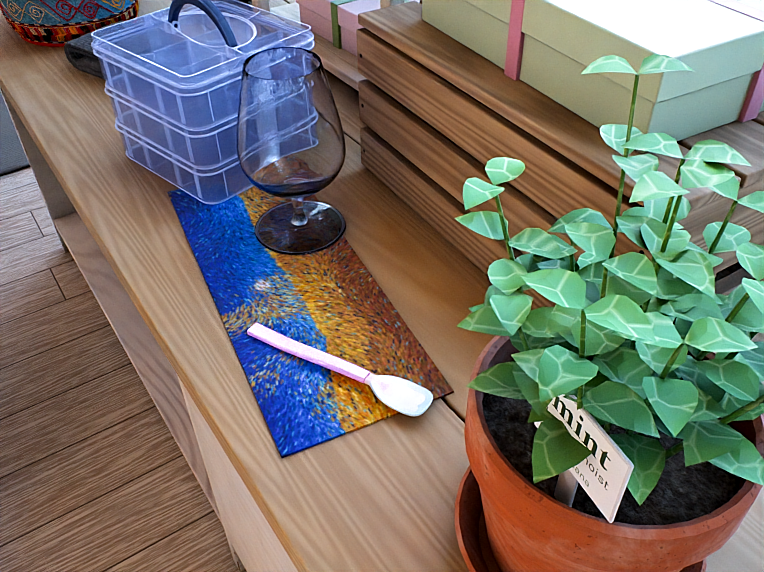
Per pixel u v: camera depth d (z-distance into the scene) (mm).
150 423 1026
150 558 870
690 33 403
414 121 580
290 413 466
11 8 896
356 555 393
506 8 481
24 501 932
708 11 428
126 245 607
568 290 214
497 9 490
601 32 413
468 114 507
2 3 904
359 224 626
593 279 290
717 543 286
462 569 386
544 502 279
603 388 255
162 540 888
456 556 392
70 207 1282
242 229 619
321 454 444
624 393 251
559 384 222
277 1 1046
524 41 480
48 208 1260
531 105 470
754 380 263
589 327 240
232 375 494
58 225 1262
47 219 1410
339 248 597
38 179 1221
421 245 602
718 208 409
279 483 428
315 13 855
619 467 250
